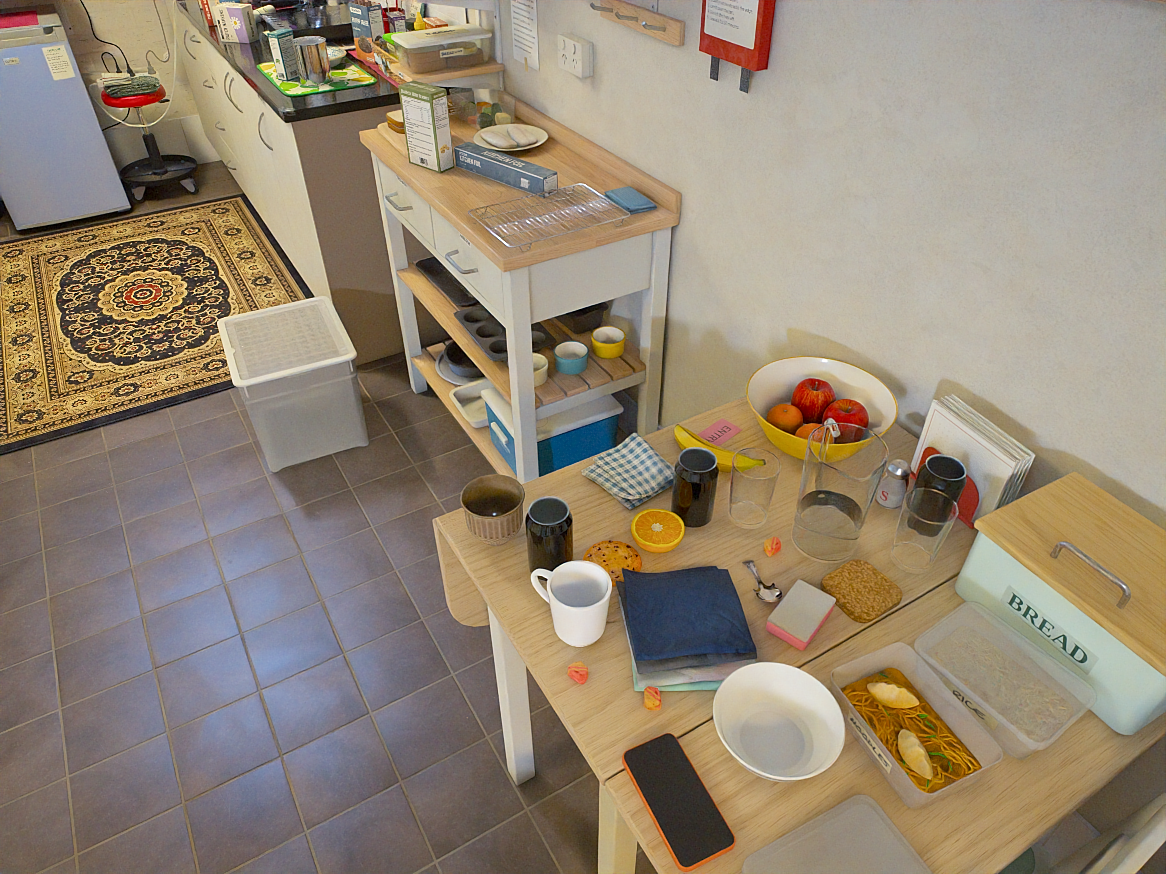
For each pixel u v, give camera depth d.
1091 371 1.123
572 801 1.679
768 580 1.165
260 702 1.859
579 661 1.040
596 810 1.665
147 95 3.772
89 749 1.770
